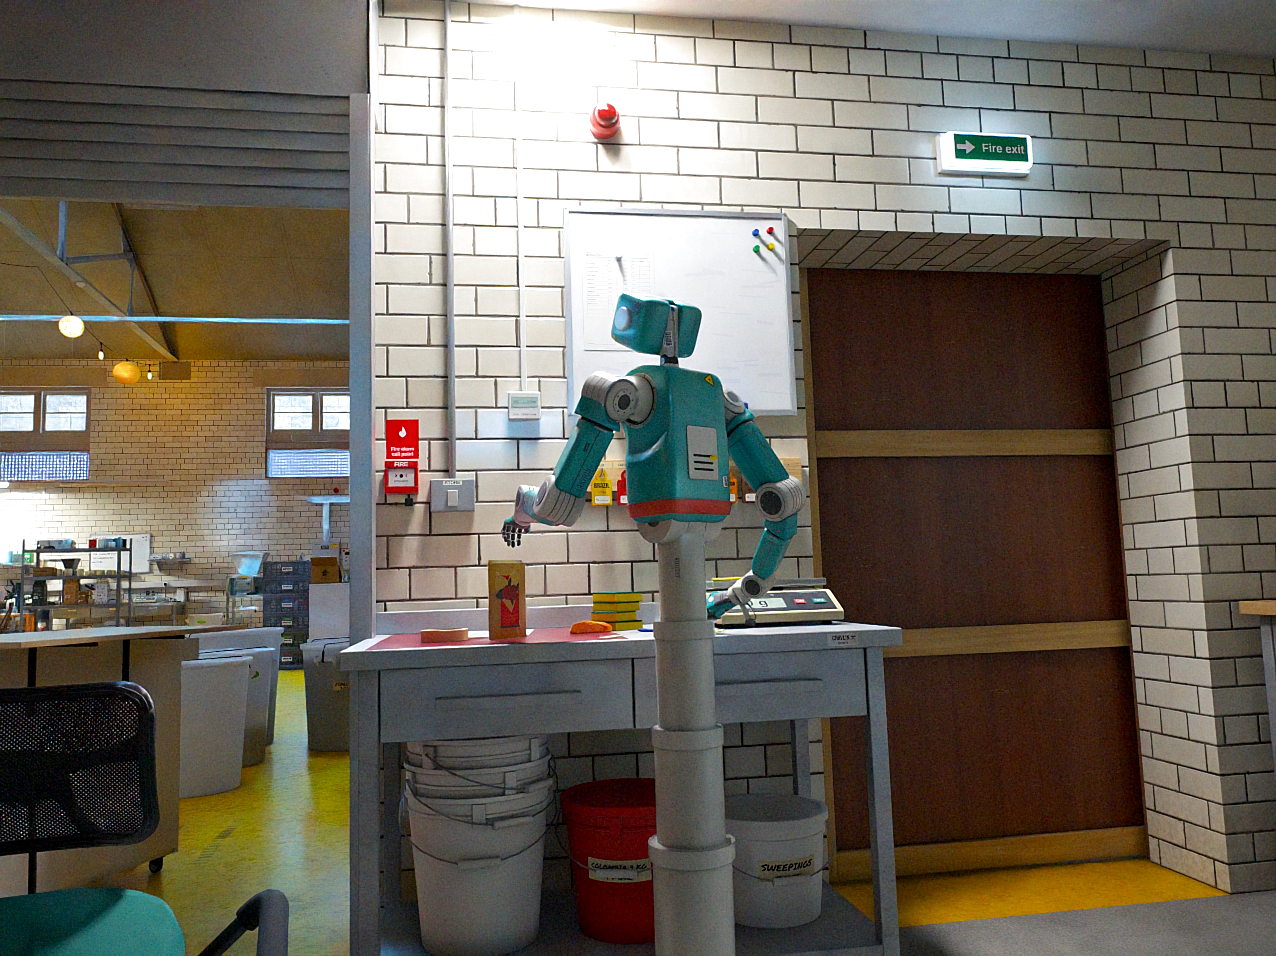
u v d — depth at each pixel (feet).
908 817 10.379
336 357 51.333
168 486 49.454
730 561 8.975
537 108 9.140
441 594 8.506
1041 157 9.994
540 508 5.808
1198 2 9.506
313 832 13.020
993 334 11.172
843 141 9.636
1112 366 11.099
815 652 6.928
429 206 8.865
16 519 48.096
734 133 9.449
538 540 8.700
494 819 6.772
